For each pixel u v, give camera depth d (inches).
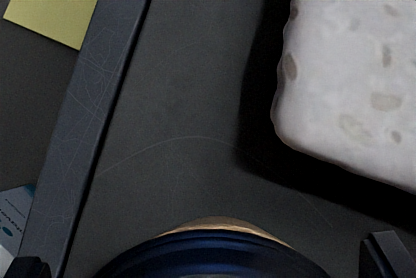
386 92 6.16
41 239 8.44
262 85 8.25
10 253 13.10
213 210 8.28
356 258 8.26
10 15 18.15
